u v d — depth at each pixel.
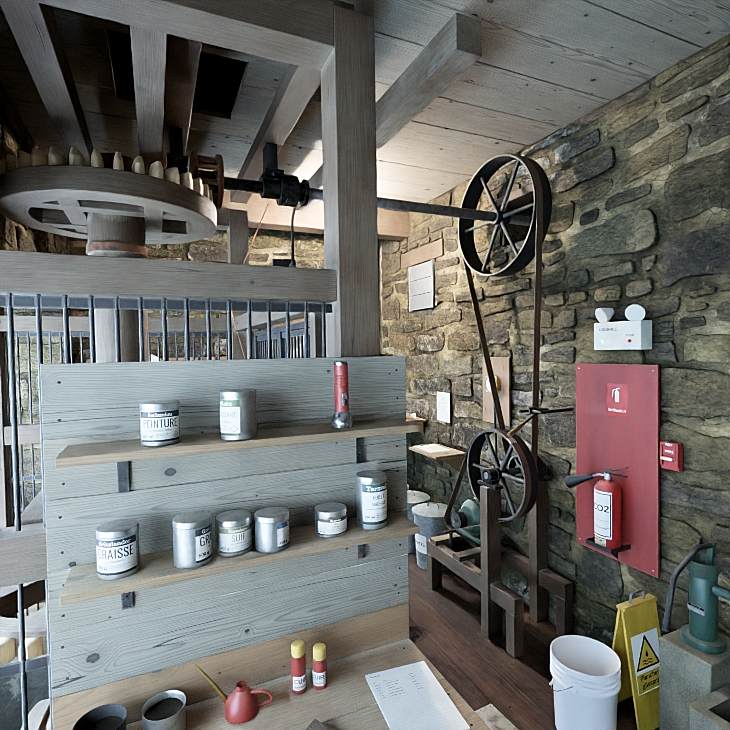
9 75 2.308
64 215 2.301
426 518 3.806
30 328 3.042
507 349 3.453
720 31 2.075
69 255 1.202
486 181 3.451
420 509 3.941
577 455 2.854
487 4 1.885
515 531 3.417
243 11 1.351
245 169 2.935
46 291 1.183
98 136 2.968
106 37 2.042
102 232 2.170
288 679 1.375
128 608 1.206
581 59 2.259
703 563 2.119
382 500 1.368
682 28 2.051
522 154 3.253
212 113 2.742
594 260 2.756
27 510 1.352
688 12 1.953
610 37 2.100
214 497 1.296
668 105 2.337
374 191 1.531
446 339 4.169
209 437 1.222
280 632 1.380
